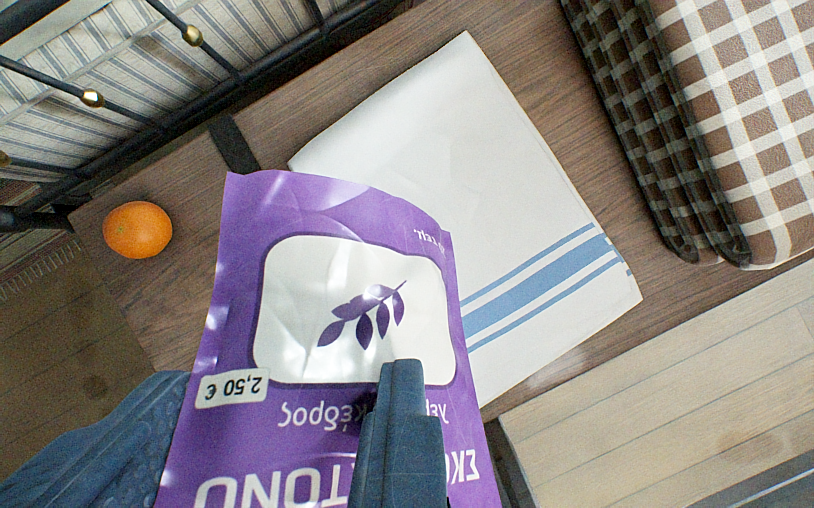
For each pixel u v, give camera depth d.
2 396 1.050
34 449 1.053
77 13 0.396
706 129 0.284
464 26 0.394
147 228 0.378
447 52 0.372
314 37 0.495
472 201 0.397
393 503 0.056
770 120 0.274
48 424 1.047
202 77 0.522
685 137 0.310
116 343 1.024
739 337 0.935
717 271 0.393
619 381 0.956
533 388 0.410
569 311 0.394
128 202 0.391
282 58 0.501
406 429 0.070
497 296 0.400
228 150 0.412
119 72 0.441
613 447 0.966
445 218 0.399
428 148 0.397
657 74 0.308
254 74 0.503
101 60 0.412
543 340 0.397
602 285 0.391
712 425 0.950
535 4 0.389
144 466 0.081
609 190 0.395
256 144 0.412
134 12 0.402
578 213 0.393
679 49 0.280
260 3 0.451
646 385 0.953
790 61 0.271
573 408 0.966
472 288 0.401
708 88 0.277
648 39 0.306
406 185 0.399
